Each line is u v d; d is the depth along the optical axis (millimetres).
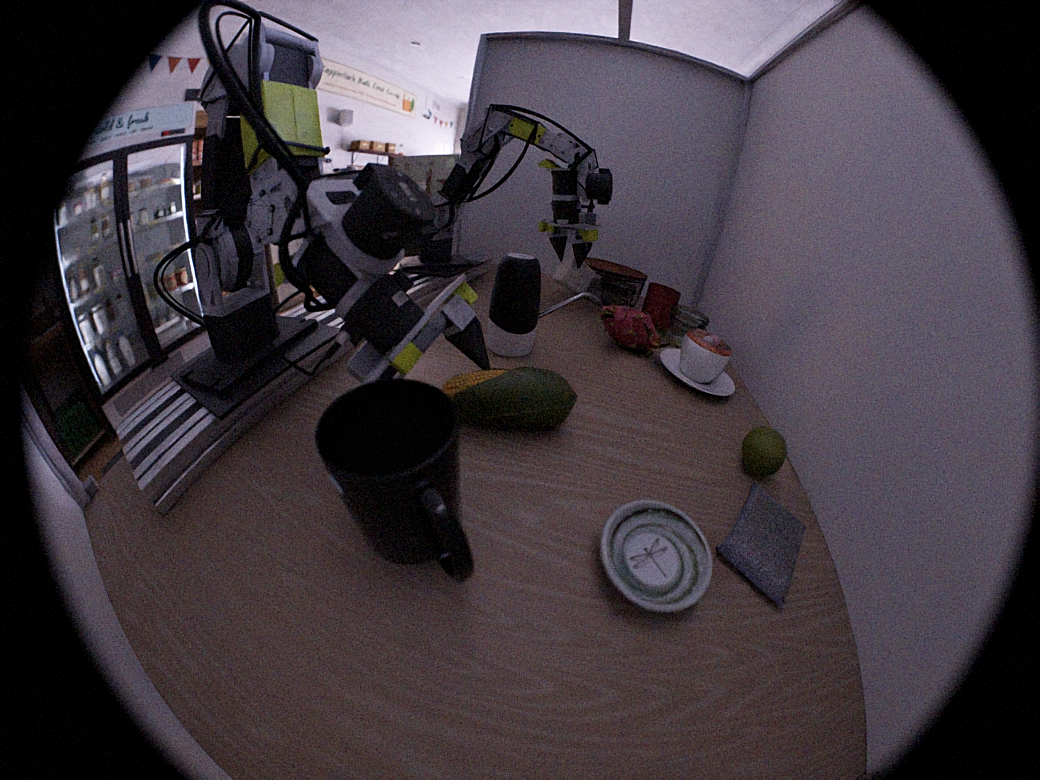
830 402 270
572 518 234
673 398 415
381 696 102
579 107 615
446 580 175
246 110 54
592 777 77
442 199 561
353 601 146
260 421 246
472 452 277
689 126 568
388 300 209
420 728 93
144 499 116
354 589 153
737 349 563
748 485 286
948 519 68
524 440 301
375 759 68
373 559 174
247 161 116
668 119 574
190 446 156
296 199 121
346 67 1642
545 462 281
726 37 939
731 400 445
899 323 157
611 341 548
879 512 154
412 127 3355
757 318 492
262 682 77
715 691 117
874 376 196
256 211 135
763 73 326
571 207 499
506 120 424
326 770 50
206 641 75
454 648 139
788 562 187
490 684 124
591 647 149
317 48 100
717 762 71
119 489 100
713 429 367
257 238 148
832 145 209
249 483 187
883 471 163
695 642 150
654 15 1004
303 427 256
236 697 59
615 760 85
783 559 190
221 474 181
